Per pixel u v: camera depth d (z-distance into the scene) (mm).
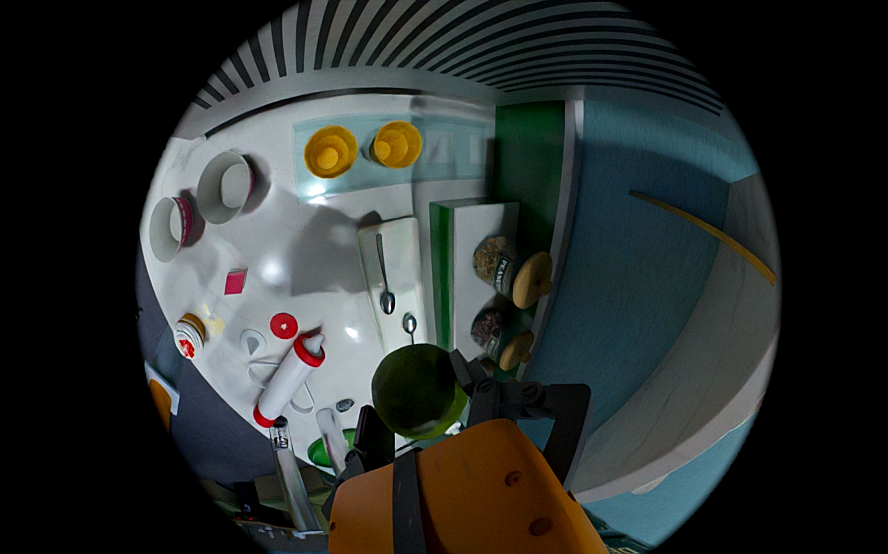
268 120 124
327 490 1347
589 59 72
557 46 70
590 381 338
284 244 216
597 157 220
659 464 61
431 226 339
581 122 206
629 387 264
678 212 105
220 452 643
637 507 193
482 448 57
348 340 343
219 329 174
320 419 339
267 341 242
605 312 288
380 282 332
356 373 383
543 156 273
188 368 474
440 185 321
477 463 52
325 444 296
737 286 54
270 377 260
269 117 123
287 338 263
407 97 217
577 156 231
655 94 69
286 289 240
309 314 278
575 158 230
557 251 306
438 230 324
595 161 225
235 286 168
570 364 374
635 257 225
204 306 147
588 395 65
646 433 110
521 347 345
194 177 78
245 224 167
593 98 145
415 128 186
